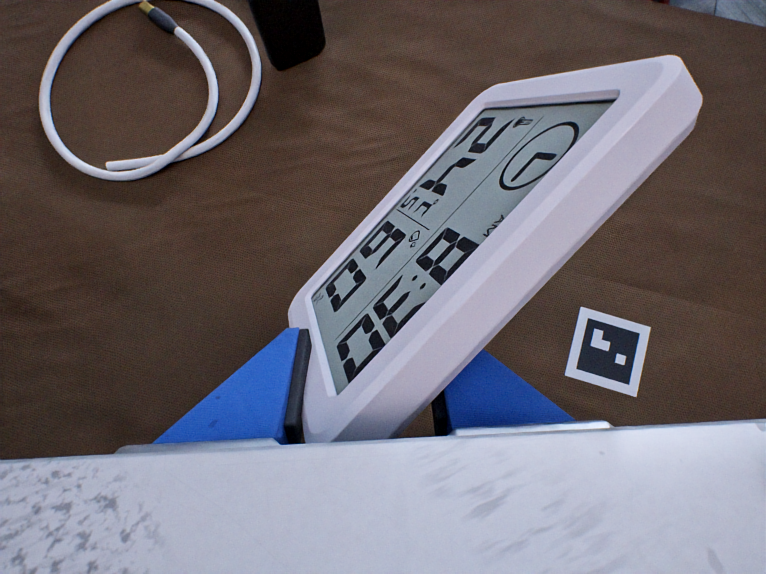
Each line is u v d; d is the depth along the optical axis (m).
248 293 0.409
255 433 0.080
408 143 0.435
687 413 0.390
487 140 0.115
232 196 0.425
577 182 0.073
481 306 0.076
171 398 0.392
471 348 0.078
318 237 0.418
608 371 0.396
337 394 0.088
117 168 0.424
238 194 0.426
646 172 0.077
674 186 0.428
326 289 0.132
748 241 0.418
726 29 0.458
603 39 0.456
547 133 0.094
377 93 0.445
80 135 0.436
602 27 0.458
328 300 0.125
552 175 0.078
